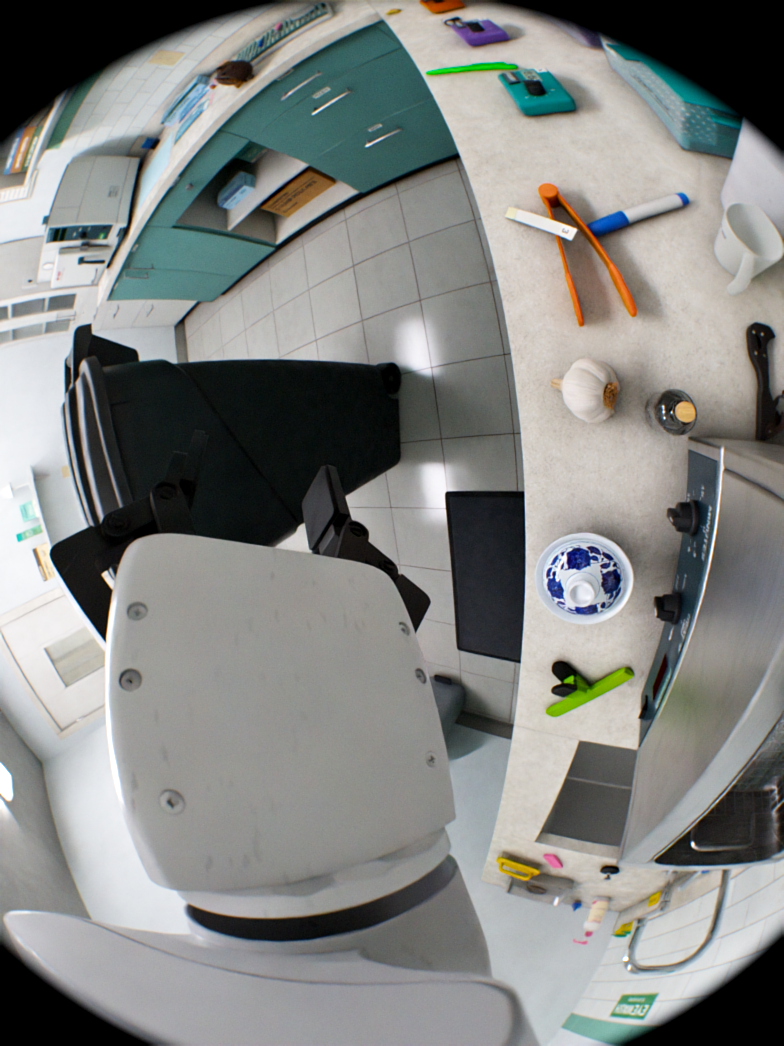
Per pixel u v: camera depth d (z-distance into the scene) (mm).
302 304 1440
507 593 1395
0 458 1145
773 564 82
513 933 575
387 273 1147
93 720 1699
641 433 259
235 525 779
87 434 437
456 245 949
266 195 833
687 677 175
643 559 298
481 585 1457
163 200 610
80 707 1638
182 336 2123
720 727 100
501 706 1641
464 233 908
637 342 227
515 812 564
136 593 69
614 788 642
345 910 69
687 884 242
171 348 2077
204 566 86
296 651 82
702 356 191
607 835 516
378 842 55
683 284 169
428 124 493
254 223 1102
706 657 148
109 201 526
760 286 110
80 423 459
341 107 387
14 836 392
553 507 342
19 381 1141
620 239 183
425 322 1161
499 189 218
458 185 803
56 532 1566
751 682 83
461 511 1388
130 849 888
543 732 451
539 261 243
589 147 130
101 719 1767
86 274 786
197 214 855
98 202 488
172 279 1229
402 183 898
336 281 1286
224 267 1309
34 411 1300
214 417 654
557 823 606
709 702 124
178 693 59
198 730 56
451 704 1613
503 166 197
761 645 83
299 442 921
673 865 113
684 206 116
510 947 516
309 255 1295
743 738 80
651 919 299
